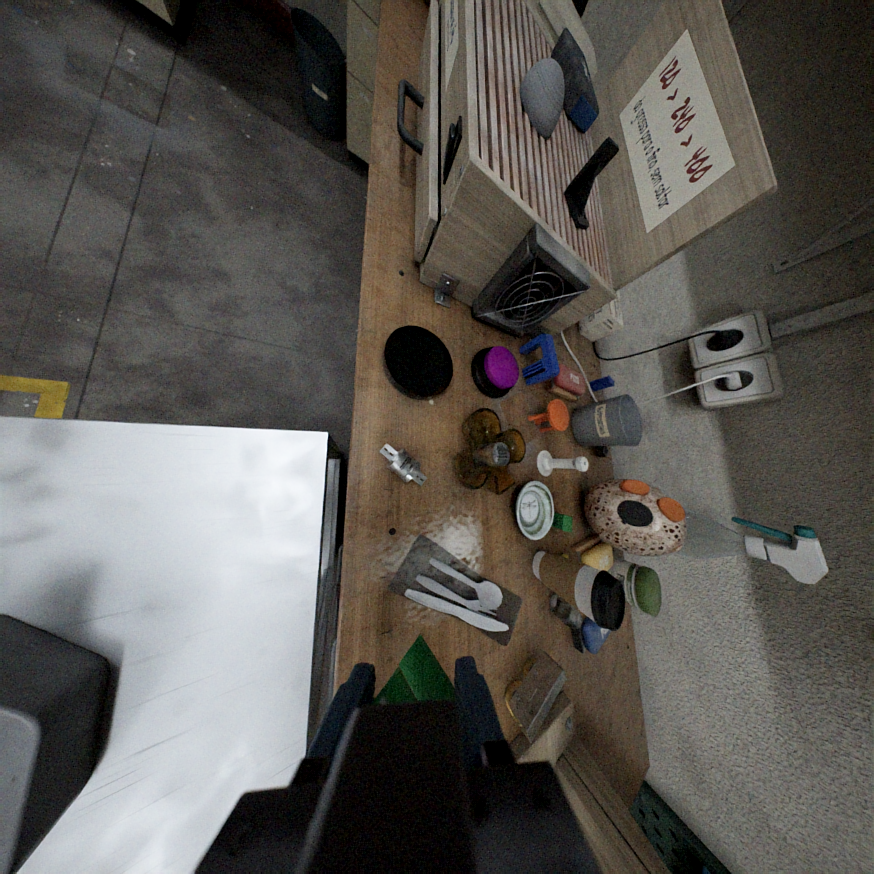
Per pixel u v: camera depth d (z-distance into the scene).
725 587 0.363
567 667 0.329
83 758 0.152
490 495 0.294
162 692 0.180
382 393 0.232
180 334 0.764
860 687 0.266
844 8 0.302
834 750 0.277
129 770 0.167
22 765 0.125
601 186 0.326
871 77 0.283
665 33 0.266
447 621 0.236
